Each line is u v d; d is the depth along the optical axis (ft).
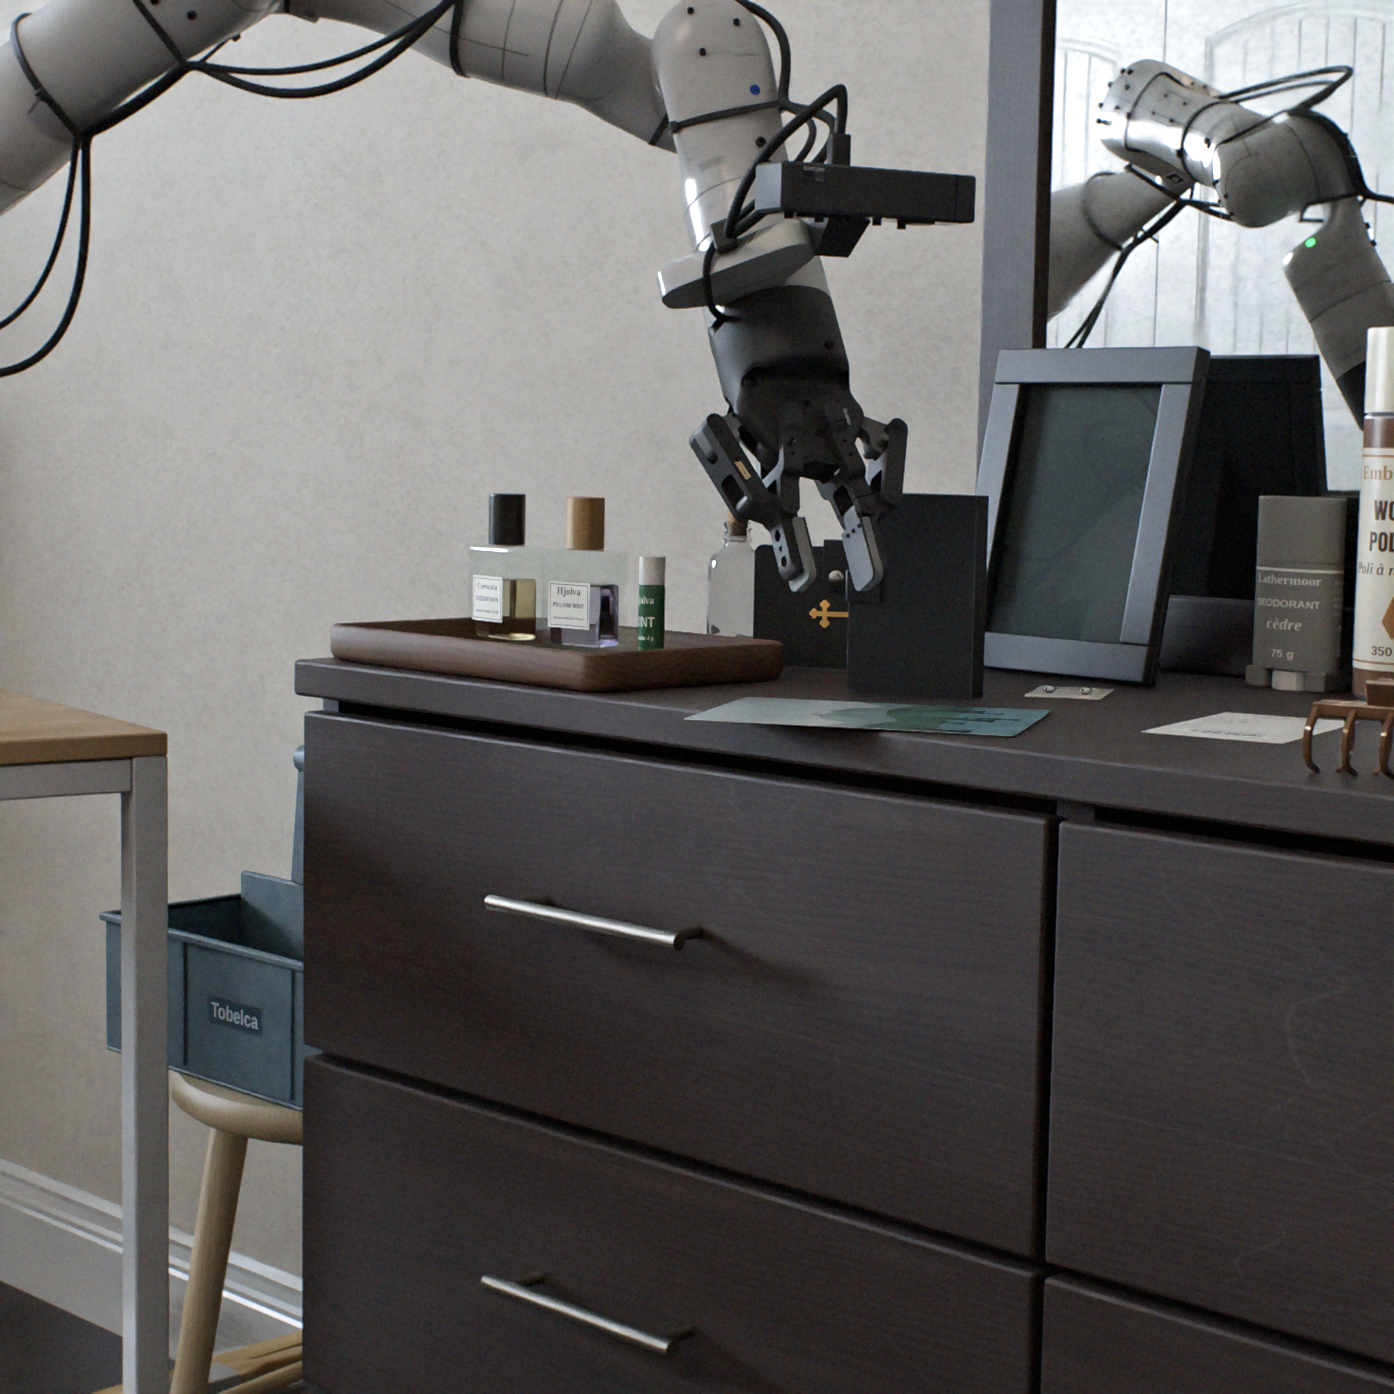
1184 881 3.999
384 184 7.719
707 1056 4.755
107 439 8.841
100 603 8.932
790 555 4.668
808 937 4.560
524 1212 5.143
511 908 4.942
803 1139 4.597
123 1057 5.800
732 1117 4.719
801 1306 4.625
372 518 7.853
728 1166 4.734
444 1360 5.348
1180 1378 4.059
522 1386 5.179
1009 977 4.250
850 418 4.846
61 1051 9.283
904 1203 4.440
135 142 8.618
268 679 8.274
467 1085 5.243
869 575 4.731
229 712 8.435
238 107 8.205
